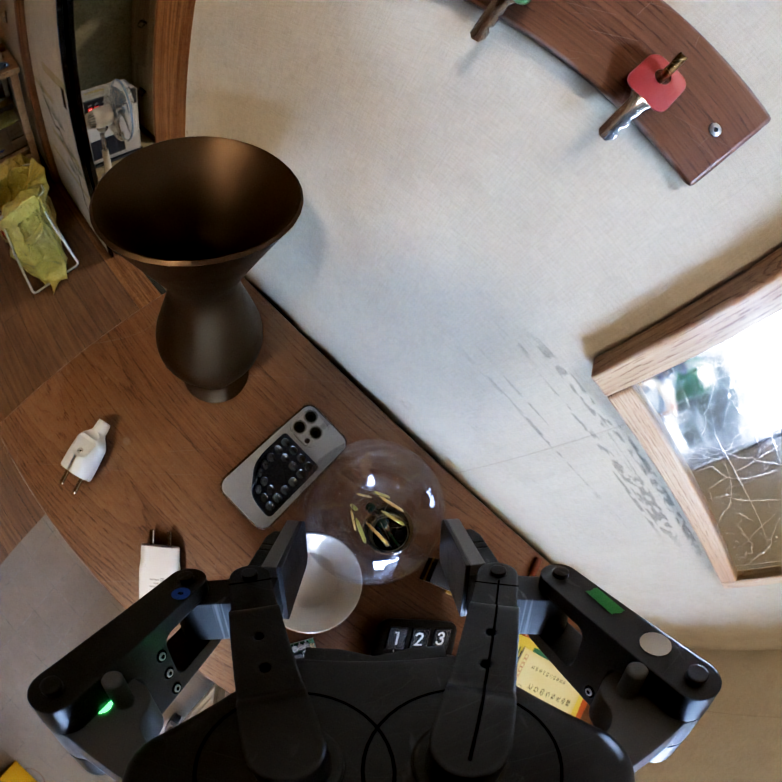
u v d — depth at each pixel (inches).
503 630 2.03
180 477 11.48
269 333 15.82
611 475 10.55
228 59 7.80
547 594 2.78
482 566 3.30
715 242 4.47
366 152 8.30
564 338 8.62
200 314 8.03
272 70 7.54
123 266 47.67
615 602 2.24
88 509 9.15
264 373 14.90
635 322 6.91
